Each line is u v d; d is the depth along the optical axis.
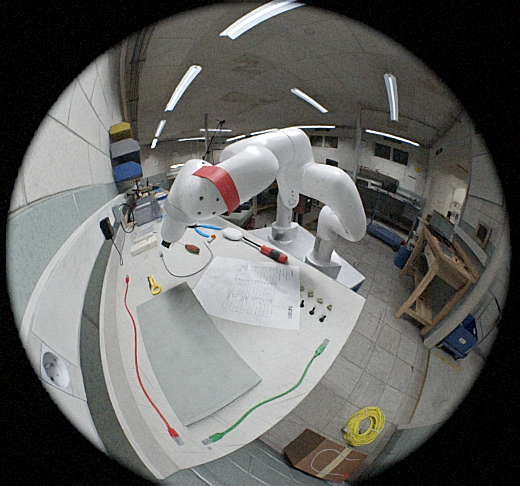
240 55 0.595
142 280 0.377
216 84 1.309
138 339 0.221
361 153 3.188
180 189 0.175
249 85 1.469
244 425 0.116
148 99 1.070
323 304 0.323
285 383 0.183
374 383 0.572
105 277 0.291
